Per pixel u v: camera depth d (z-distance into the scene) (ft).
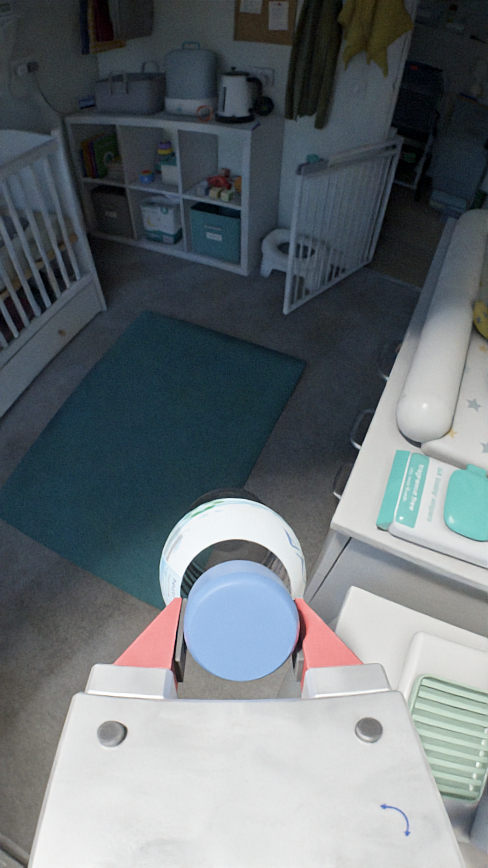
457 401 1.757
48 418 4.886
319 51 3.919
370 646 1.391
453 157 8.946
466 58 7.272
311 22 3.550
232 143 5.824
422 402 1.555
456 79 7.844
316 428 5.251
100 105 4.793
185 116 4.819
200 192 5.672
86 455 4.655
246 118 4.690
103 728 0.229
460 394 1.781
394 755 0.240
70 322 5.339
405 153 9.043
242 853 0.173
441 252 2.601
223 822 0.189
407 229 8.297
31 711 3.188
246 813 0.197
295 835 0.186
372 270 7.205
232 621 0.350
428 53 7.528
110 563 4.059
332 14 3.433
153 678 0.316
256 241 6.414
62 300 4.997
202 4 3.867
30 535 4.068
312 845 0.181
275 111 5.148
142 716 0.249
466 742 1.098
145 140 5.629
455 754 1.077
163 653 0.353
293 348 5.924
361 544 1.683
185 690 3.563
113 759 0.214
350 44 3.691
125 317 5.941
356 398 5.576
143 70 4.800
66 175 3.947
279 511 4.629
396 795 0.213
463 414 1.723
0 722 3.058
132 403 5.103
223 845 0.176
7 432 4.707
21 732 3.059
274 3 3.673
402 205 8.965
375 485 1.611
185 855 0.167
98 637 3.689
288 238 6.532
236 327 6.030
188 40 4.410
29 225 4.267
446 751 1.081
